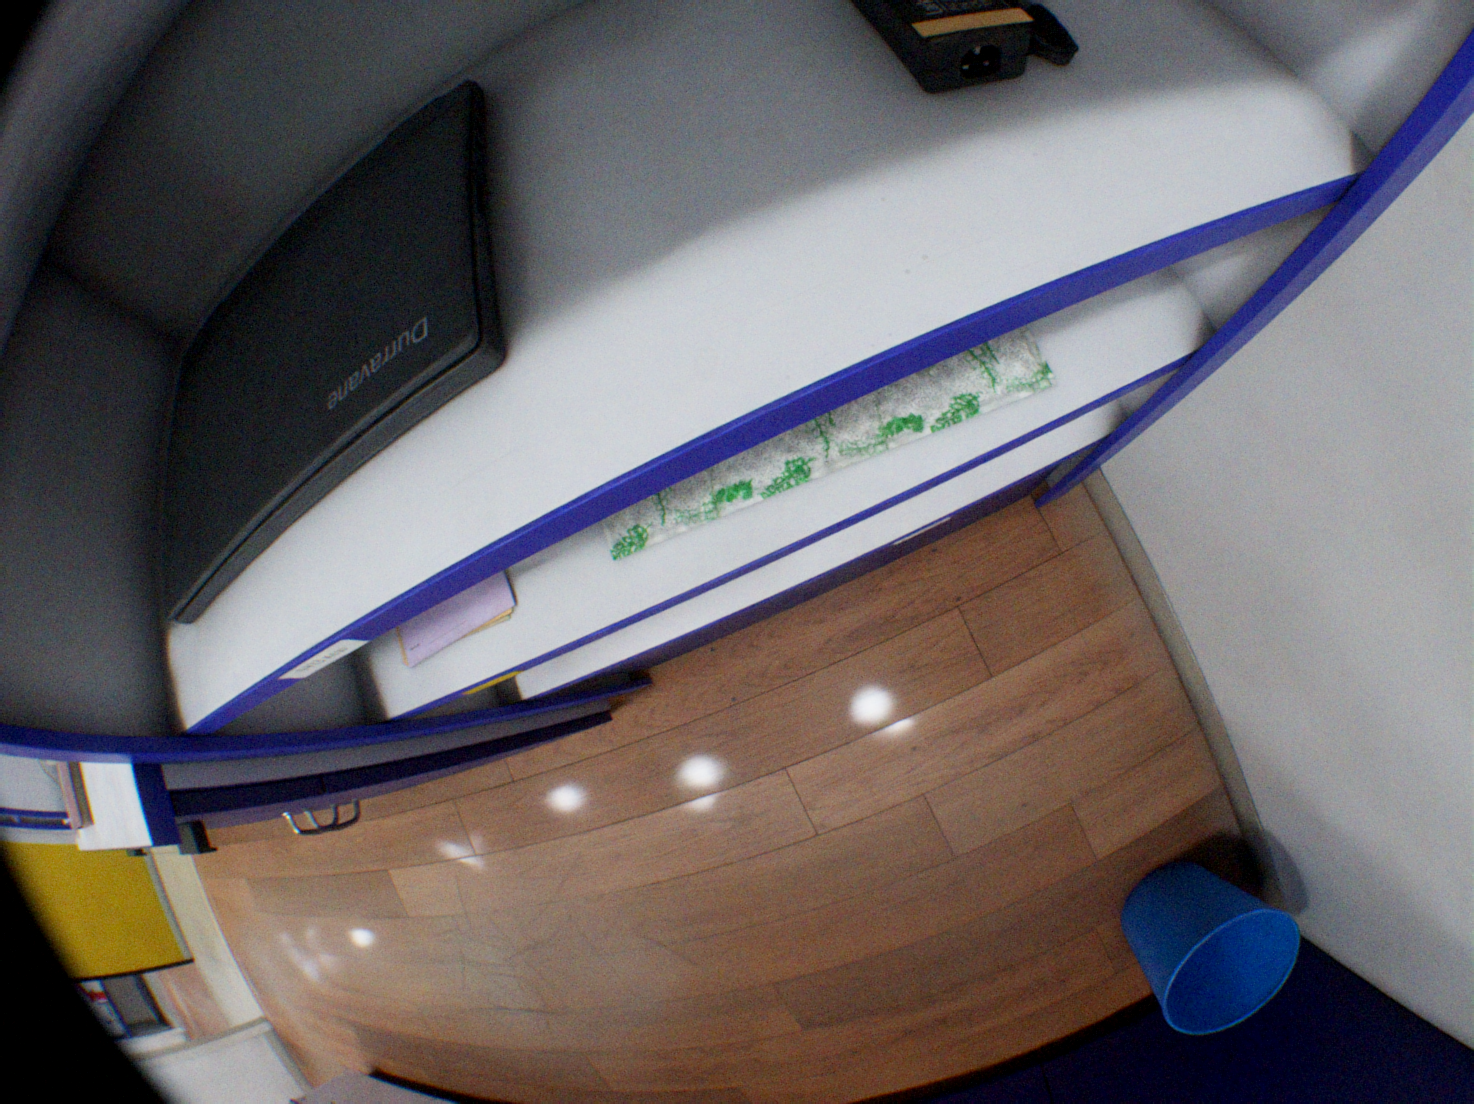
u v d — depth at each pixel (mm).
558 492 170
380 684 374
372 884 822
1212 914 548
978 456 388
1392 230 242
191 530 161
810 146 201
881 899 805
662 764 898
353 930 773
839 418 400
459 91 216
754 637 950
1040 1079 568
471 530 169
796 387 173
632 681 943
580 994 755
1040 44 202
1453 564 272
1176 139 192
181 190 163
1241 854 752
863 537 600
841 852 835
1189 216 180
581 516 177
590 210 203
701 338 180
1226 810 784
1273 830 654
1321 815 513
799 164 199
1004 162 192
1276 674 573
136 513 179
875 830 843
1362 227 222
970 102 203
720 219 194
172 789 137
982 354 404
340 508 178
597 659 585
